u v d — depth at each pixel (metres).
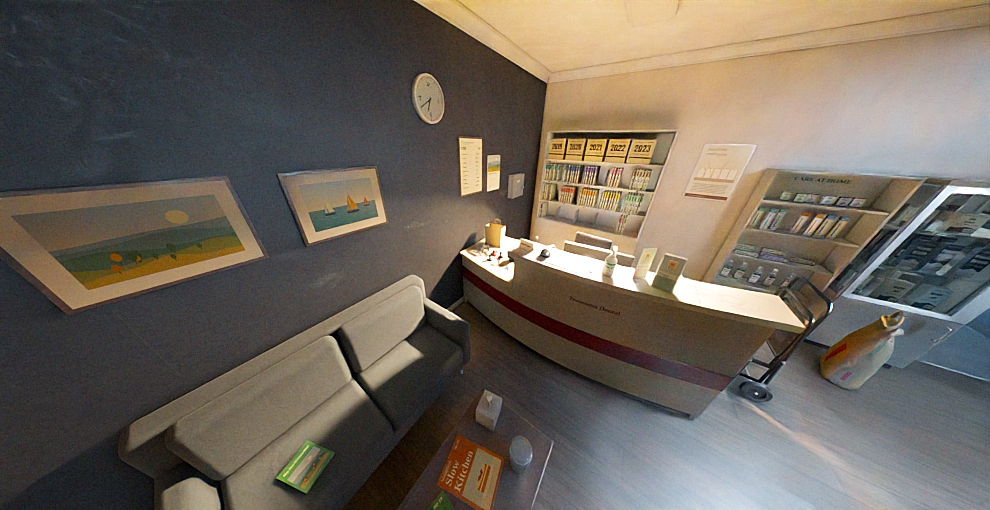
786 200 2.163
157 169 0.802
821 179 2.080
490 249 2.517
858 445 1.537
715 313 1.121
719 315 1.118
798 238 2.292
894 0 1.421
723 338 1.286
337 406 1.282
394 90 1.419
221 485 0.989
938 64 1.616
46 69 0.618
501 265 2.198
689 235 2.822
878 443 1.550
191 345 0.989
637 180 2.917
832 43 1.816
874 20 1.641
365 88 1.280
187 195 0.860
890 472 1.410
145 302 0.858
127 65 0.708
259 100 0.958
